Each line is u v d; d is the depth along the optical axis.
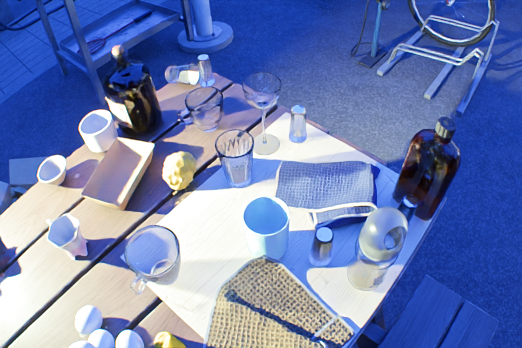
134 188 0.721
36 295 0.583
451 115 1.875
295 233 0.653
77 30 1.656
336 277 0.595
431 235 1.425
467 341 0.750
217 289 0.592
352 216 0.625
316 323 0.545
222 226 0.669
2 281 0.597
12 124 2.033
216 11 2.719
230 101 0.887
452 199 1.529
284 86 2.059
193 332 0.547
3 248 0.646
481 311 0.794
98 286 0.599
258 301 0.574
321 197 0.686
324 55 2.250
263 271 0.603
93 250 0.645
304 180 0.705
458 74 2.122
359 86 2.041
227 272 0.611
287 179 0.718
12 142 1.921
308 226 0.660
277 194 0.704
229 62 2.238
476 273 1.294
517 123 1.829
